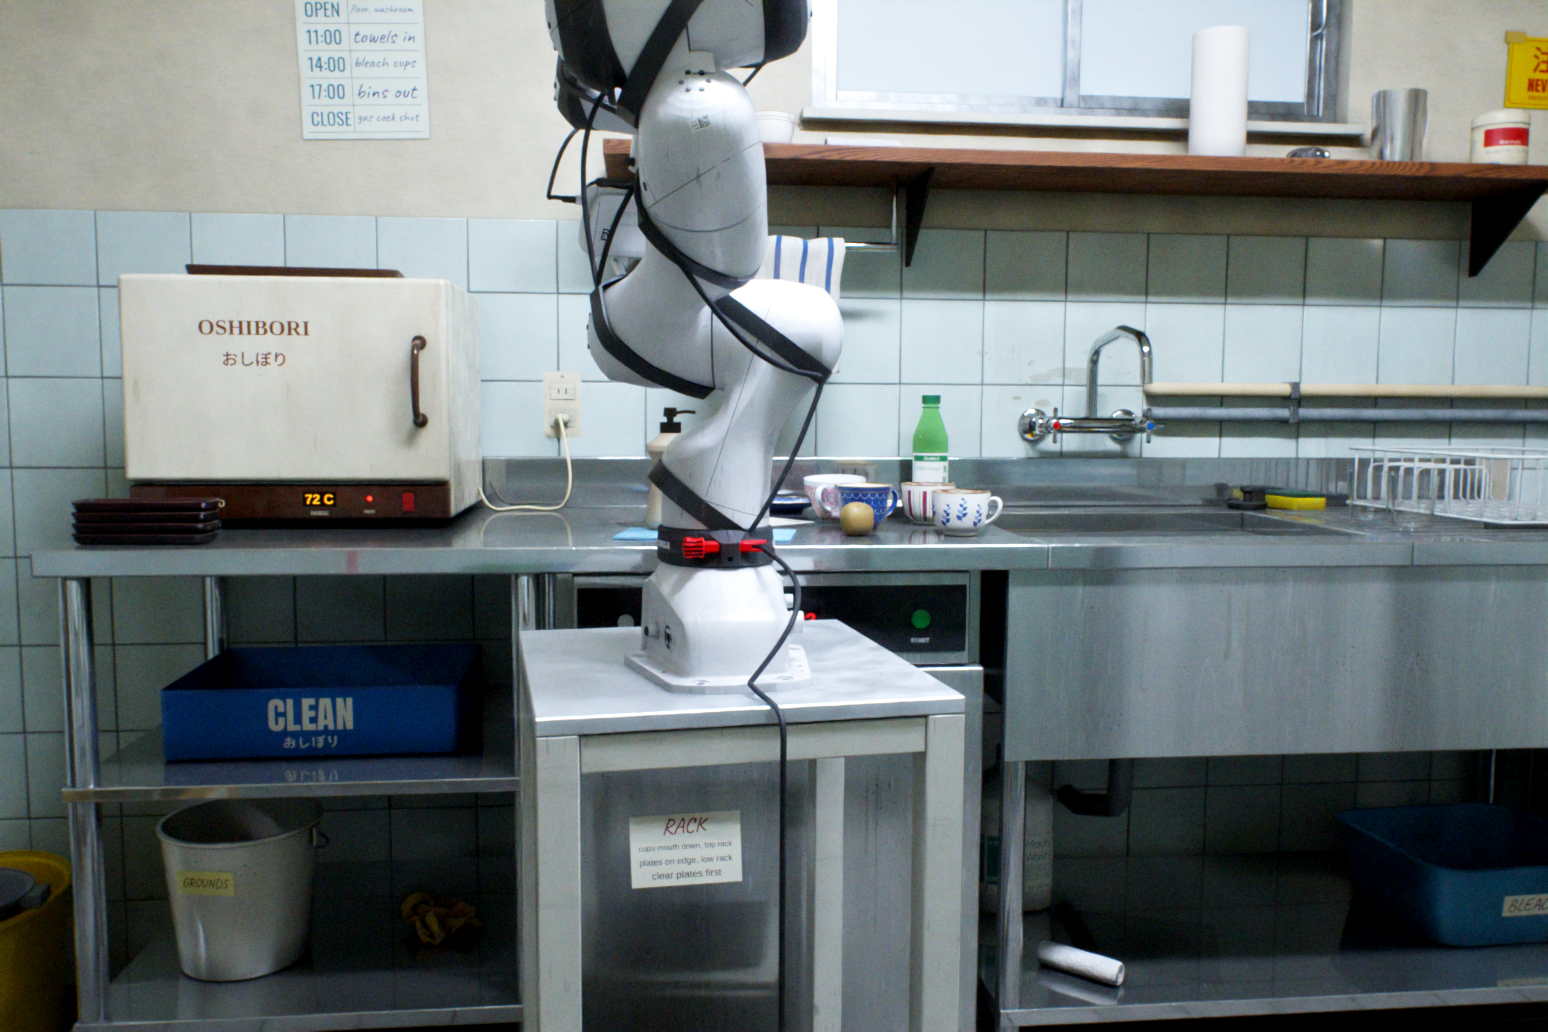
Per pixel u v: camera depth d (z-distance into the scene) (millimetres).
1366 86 2278
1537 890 1940
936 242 2217
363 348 1743
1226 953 1922
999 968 1739
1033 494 2255
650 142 1004
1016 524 2146
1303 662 1714
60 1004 1980
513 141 2128
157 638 2140
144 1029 1611
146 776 1625
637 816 1666
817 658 1284
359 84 2091
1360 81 2276
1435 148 2303
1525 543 1720
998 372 2252
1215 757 2367
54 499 2100
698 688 1122
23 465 2090
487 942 1853
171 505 1571
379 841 2213
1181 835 2374
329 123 2091
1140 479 2274
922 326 2229
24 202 2055
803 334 1193
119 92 2055
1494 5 2289
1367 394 2293
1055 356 2260
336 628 2170
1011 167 2005
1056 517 2152
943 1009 1147
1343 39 2292
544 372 2166
